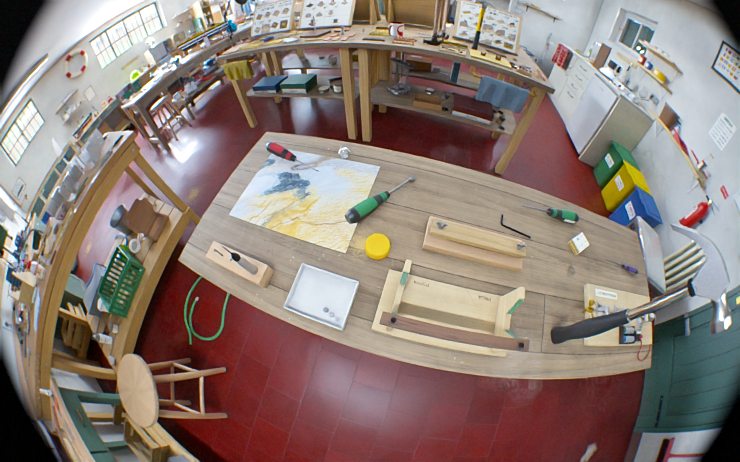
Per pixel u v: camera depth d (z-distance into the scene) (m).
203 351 0.895
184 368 0.685
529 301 0.332
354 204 0.434
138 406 0.312
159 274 0.936
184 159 1.715
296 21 1.517
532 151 1.753
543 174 1.602
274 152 0.489
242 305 1.061
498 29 1.021
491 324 0.306
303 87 1.499
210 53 1.825
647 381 0.557
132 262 0.770
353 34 1.120
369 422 0.785
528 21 2.016
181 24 2.486
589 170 1.691
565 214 0.400
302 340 0.989
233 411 0.743
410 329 0.240
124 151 0.592
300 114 1.964
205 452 0.552
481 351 0.285
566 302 0.324
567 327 0.262
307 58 2.006
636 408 0.496
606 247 0.381
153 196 1.254
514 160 1.667
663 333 0.608
